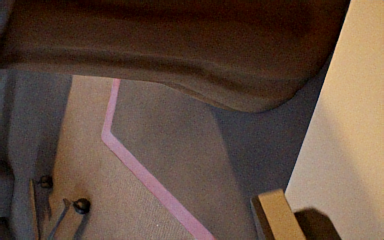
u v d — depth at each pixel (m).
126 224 2.007
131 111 0.779
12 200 2.903
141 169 0.762
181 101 0.690
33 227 2.375
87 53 0.455
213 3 0.461
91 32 0.428
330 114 0.253
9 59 0.436
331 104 0.252
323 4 0.487
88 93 2.217
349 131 0.245
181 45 0.471
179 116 0.694
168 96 0.711
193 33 0.465
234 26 0.476
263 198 0.125
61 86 2.411
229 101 0.561
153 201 1.872
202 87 0.537
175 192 0.702
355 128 0.242
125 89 0.791
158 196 0.732
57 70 0.470
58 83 2.435
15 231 2.882
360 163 0.240
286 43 0.495
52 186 2.497
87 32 0.427
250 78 0.526
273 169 0.572
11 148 2.899
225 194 0.629
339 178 0.249
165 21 0.447
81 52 0.451
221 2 0.464
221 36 0.479
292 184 0.271
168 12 0.447
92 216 2.206
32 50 0.434
